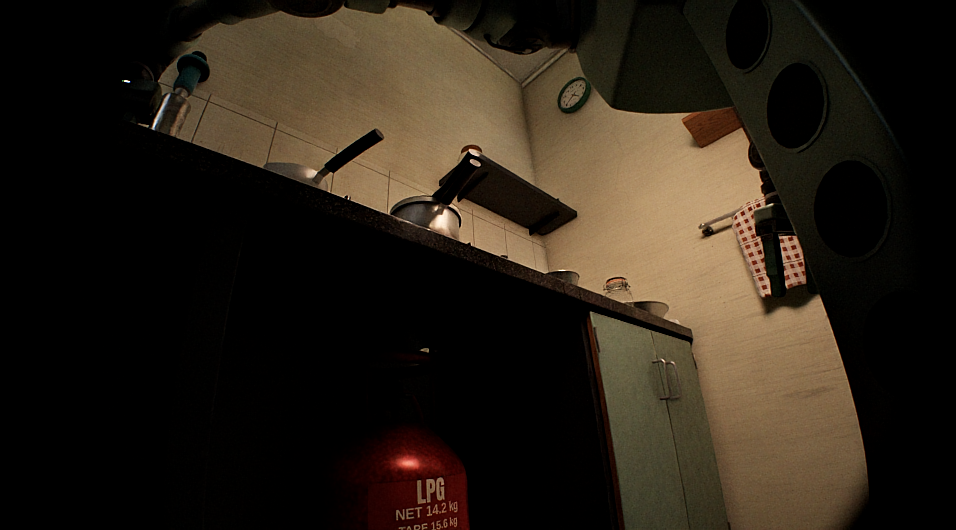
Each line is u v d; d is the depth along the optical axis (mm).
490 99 2083
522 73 2385
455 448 1077
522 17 532
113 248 473
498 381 1013
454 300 777
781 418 1068
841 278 217
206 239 381
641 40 447
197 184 383
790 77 236
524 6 530
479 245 1579
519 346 986
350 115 1322
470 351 1125
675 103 546
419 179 1466
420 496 556
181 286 611
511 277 691
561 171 1991
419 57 1743
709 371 1261
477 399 1057
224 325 369
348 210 488
